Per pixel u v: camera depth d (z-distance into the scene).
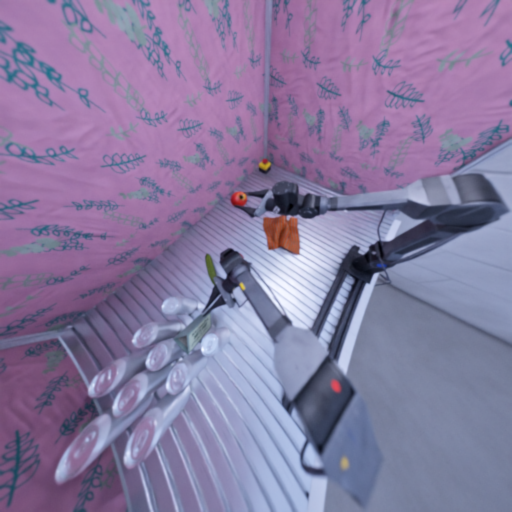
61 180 0.426
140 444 0.389
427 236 0.393
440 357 1.202
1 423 0.449
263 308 0.268
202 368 0.517
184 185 0.680
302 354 0.216
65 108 0.387
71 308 0.617
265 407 0.503
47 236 0.464
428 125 0.595
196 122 0.591
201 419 0.502
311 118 0.760
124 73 0.421
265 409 0.501
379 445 1.028
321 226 0.821
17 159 0.381
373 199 0.351
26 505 0.402
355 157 0.763
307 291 0.659
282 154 0.997
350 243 0.764
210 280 0.700
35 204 0.422
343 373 0.202
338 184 0.911
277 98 0.795
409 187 0.335
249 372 0.539
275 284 0.679
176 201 0.690
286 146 0.939
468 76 0.520
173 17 0.454
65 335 0.634
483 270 0.937
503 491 1.010
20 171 0.389
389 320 1.296
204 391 0.526
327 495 0.966
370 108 0.632
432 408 1.097
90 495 0.442
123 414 0.406
